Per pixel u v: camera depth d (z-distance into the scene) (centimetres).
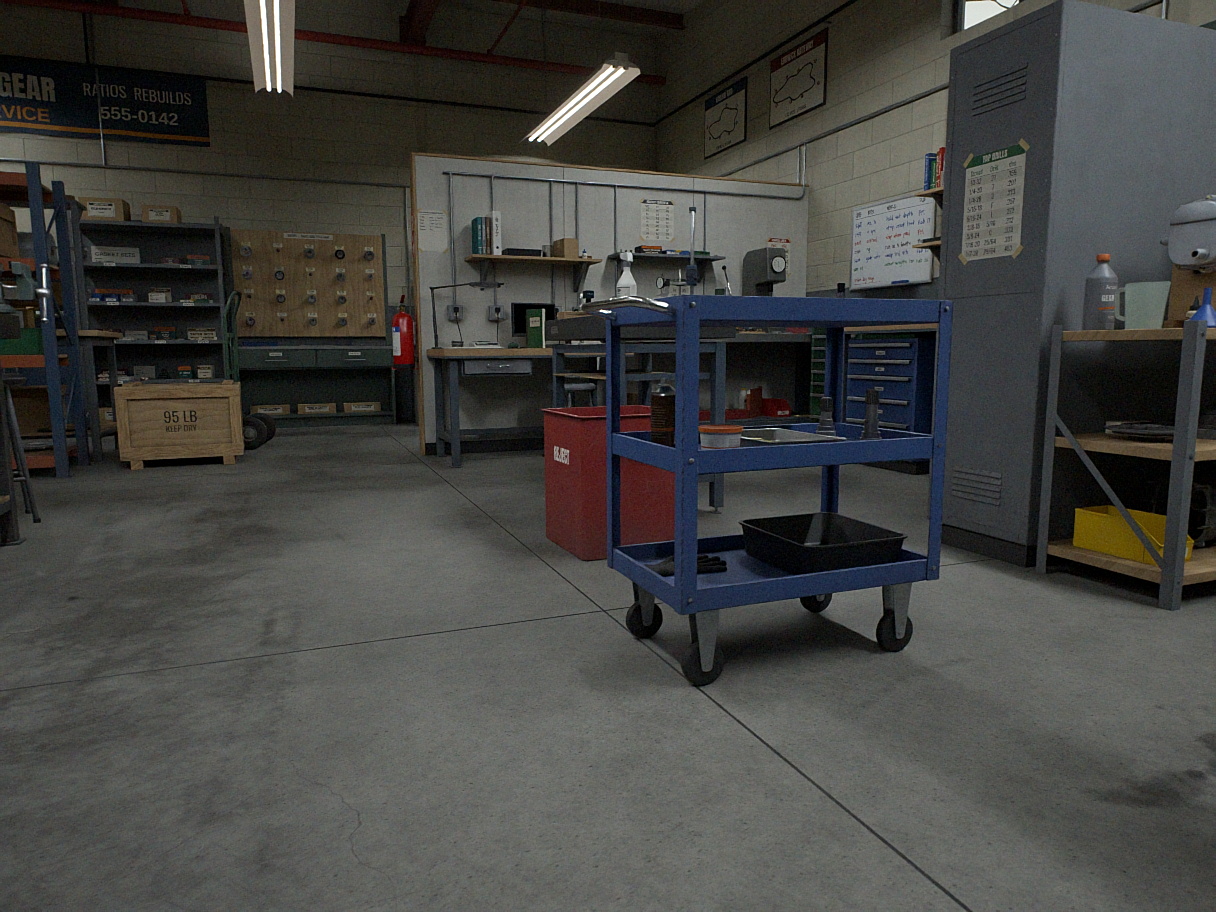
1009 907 107.8
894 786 137.7
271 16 594.8
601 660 194.3
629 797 134.9
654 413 196.2
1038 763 145.1
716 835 124.2
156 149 747.5
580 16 847.3
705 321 167.7
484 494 418.9
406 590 252.0
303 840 123.6
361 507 386.1
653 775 141.8
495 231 547.2
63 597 247.0
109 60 725.7
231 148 769.8
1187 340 219.9
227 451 534.0
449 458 559.2
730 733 157.1
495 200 571.2
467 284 542.7
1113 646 201.4
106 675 187.2
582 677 184.3
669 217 621.3
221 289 739.0
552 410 316.7
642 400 433.8
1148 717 162.8
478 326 577.9
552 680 182.8
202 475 489.2
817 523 224.9
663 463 174.5
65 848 121.9
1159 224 275.0
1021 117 263.7
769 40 704.5
